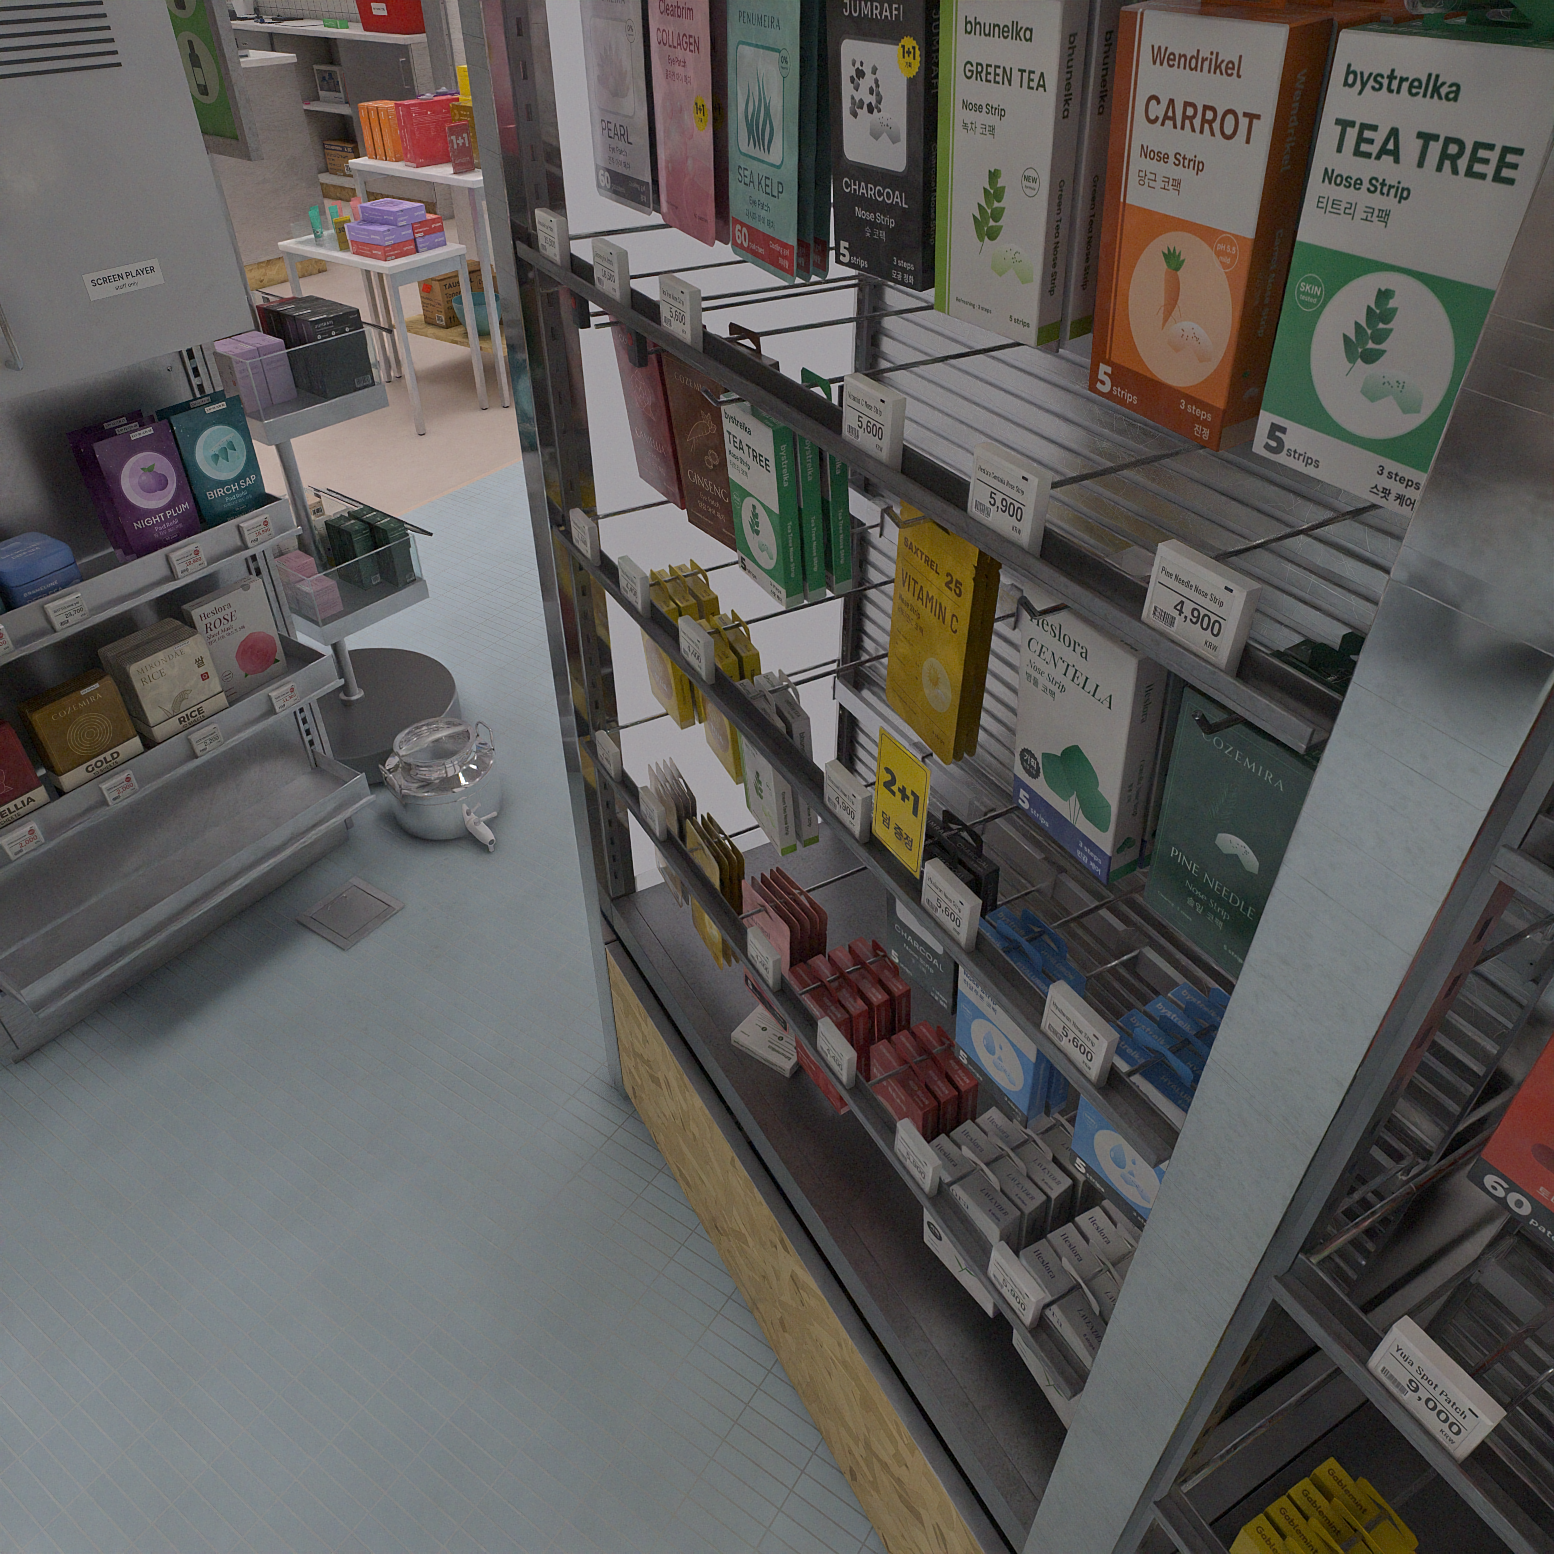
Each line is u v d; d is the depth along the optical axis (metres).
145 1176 1.684
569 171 1.003
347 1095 1.798
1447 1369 0.466
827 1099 1.268
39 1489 1.354
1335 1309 0.525
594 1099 1.793
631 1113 1.772
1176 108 0.477
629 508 1.196
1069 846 0.710
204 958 2.028
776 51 0.700
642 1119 1.702
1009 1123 0.990
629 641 1.312
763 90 0.727
